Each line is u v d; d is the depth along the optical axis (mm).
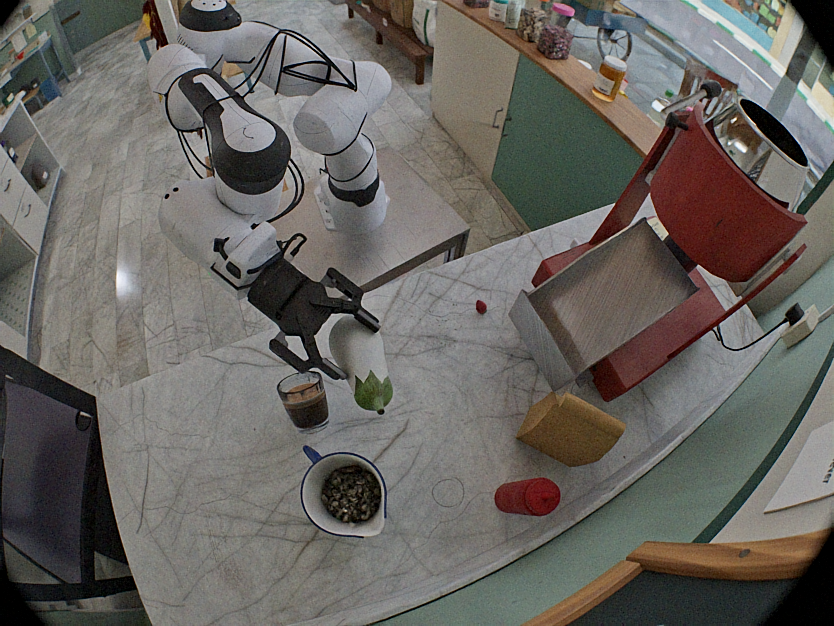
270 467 616
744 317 768
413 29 2594
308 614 490
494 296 789
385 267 900
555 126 1355
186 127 526
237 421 654
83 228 1949
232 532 554
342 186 824
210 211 445
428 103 2471
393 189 1023
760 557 114
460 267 822
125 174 2180
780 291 1102
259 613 483
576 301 624
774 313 991
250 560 531
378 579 528
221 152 397
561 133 1341
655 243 565
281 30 588
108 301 1691
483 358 723
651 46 3530
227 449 627
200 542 538
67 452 713
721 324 758
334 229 947
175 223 433
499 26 1415
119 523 532
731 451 343
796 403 290
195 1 485
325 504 567
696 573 159
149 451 612
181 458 612
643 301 562
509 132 1661
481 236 1896
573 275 635
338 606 501
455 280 806
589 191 1330
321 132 615
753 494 214
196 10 483
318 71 649
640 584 201
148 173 2167
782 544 105
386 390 462
